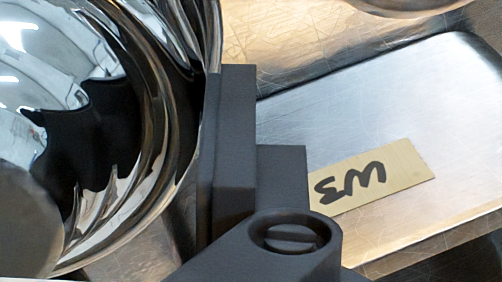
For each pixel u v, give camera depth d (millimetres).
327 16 444
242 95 171
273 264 138
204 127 165
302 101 449
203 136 163
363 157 421
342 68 461
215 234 151
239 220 150
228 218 150
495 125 421
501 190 398
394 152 420
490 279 533
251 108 168
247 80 176
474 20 471
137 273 499
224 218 150
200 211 151
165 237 491
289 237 145
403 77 448
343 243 395
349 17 448
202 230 152
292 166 170
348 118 437
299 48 450
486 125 422
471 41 458
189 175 433
